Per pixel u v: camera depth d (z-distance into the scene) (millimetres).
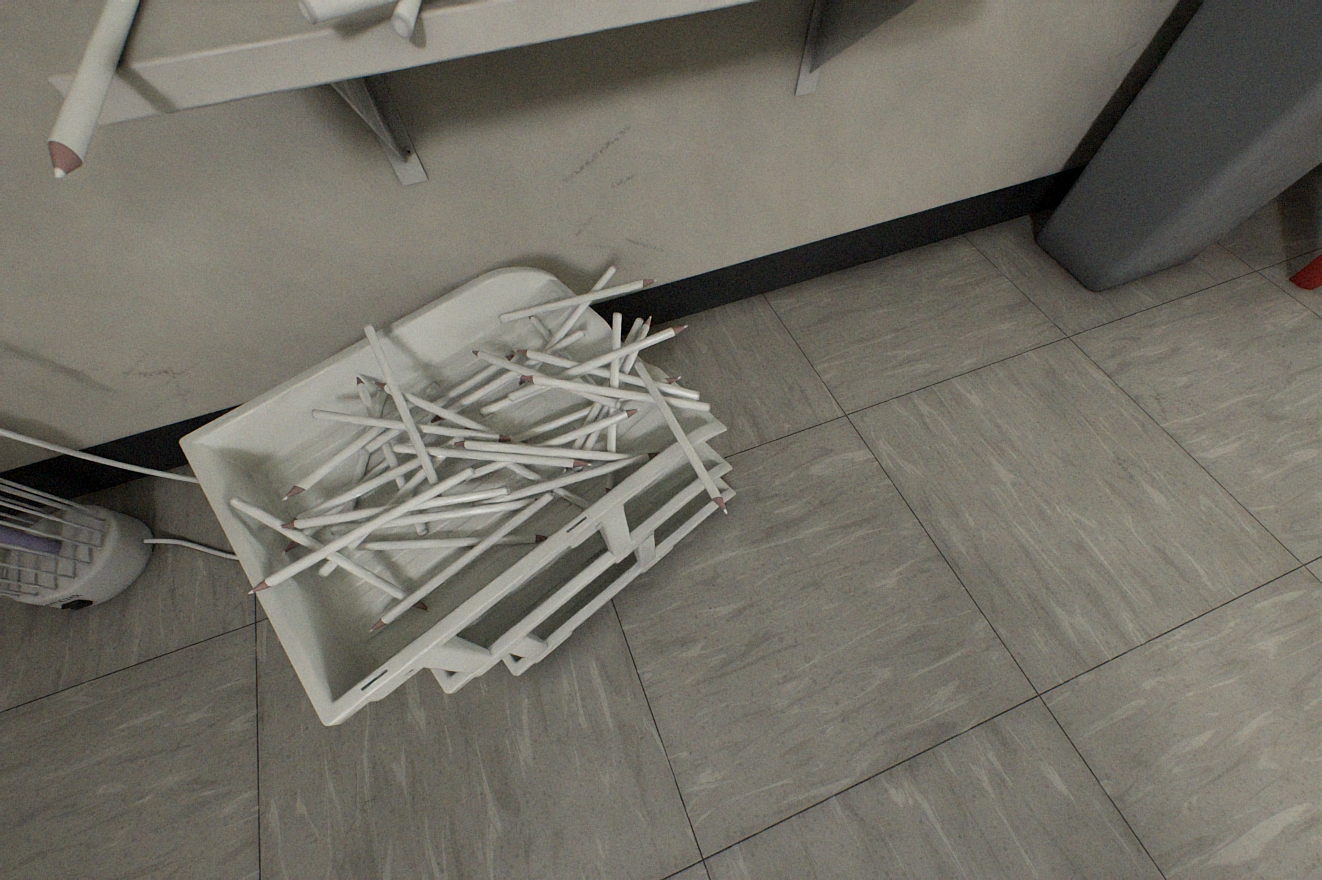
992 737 520
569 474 407
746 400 722
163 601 594
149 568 613
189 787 505
